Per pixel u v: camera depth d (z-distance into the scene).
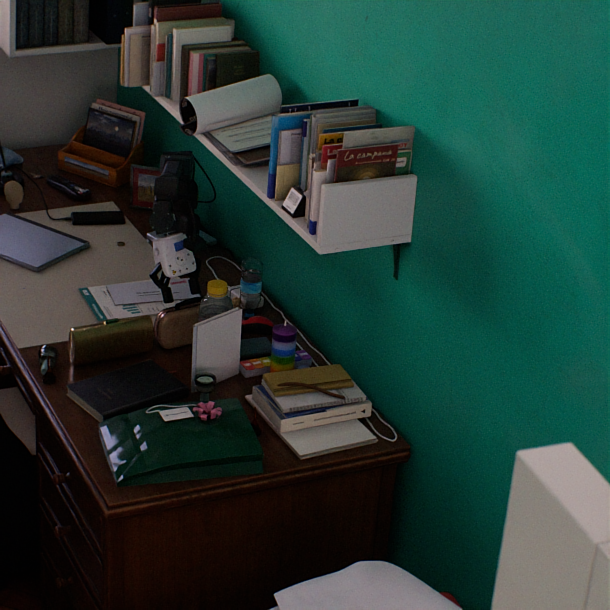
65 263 4.382
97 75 5.272
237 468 3.485
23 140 5.260
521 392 3.214
